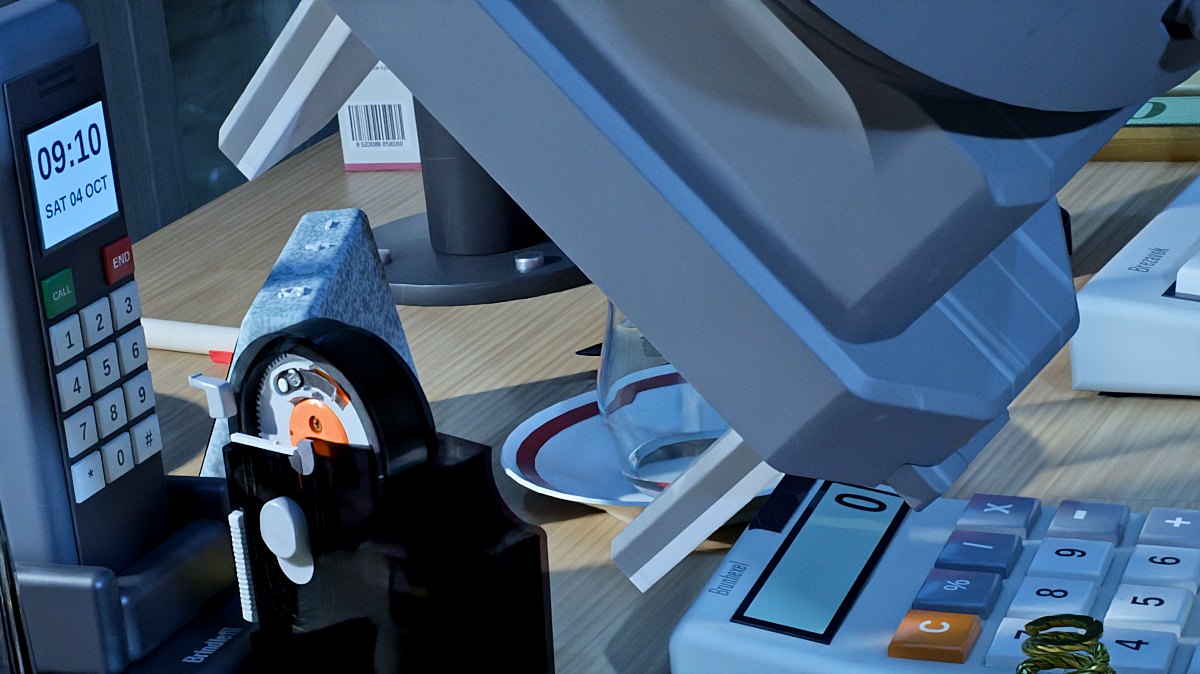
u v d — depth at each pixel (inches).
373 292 38.57
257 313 35.48
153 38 126.06
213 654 32.29
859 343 17.12
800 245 16.86
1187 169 47.55
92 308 32.21
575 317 43.77
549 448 37.24
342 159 53.61
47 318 31.61
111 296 32.57
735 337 17.33
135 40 124.92
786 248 16.93
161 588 32.48
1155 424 37.37
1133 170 47.81
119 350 32.74
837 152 16.38
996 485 36.04
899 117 16.02
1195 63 15.57
